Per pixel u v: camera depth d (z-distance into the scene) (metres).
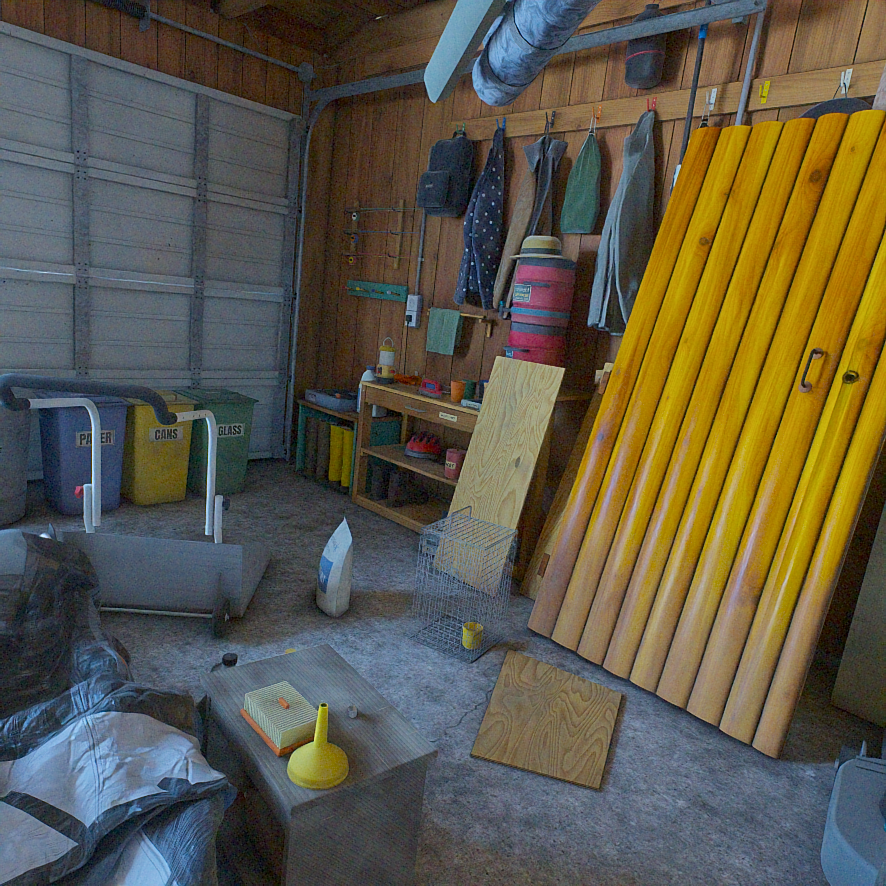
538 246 3.002
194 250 3.985
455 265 3.810
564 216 3.197
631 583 2.420
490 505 3.008
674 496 2.380
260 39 4.040
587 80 3.152
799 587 2.085
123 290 3.799
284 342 4.521
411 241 4.049
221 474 3.797
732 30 2.693
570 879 1.531
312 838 1.193
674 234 2.612
